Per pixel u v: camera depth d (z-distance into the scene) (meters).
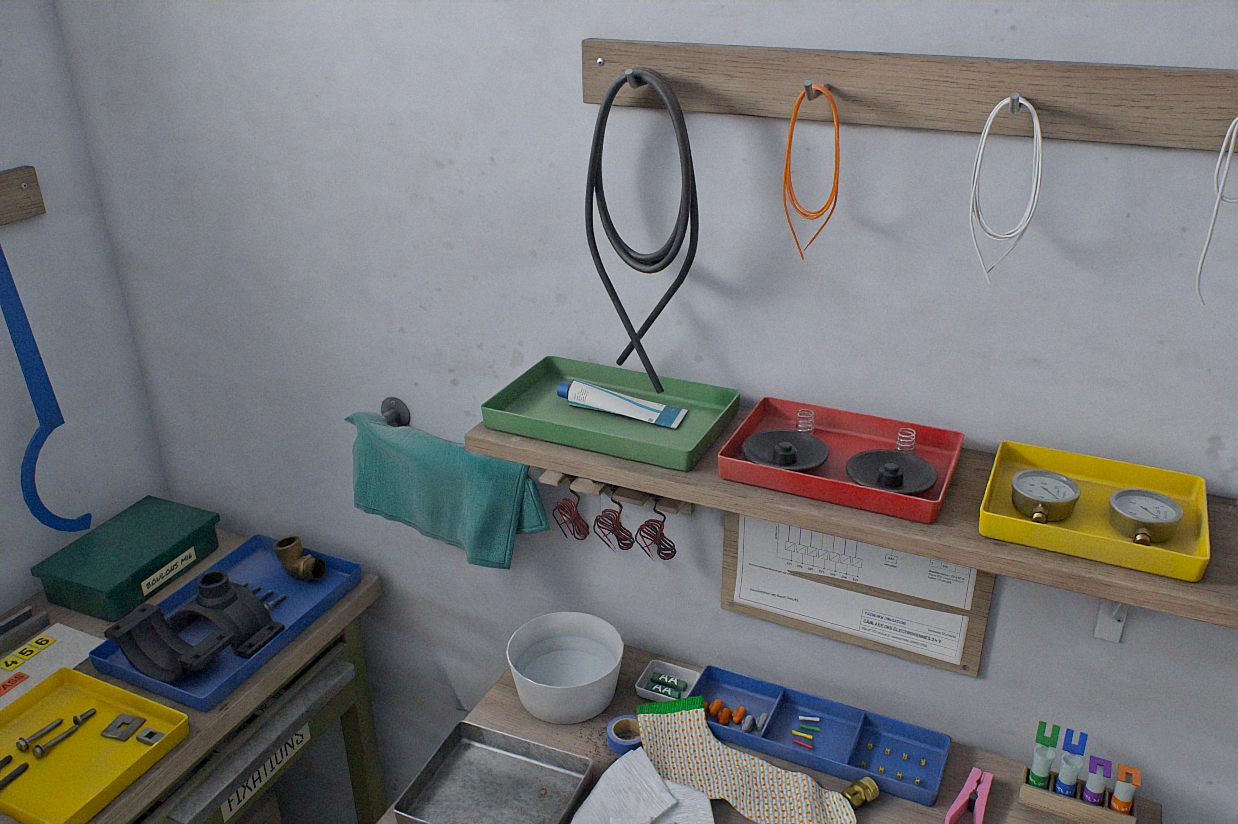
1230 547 1.001
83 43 1.518
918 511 1.036
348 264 1.472
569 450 1.188
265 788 1.523
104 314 1.684
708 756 1.307
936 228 1.100
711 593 1.433
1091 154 1.007
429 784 1.272
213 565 1.651
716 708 1.375
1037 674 1.266
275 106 1.413
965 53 1.019
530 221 1.313
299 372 1.605
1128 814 1.219
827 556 1.313
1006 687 1.292
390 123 1.343
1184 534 1.016
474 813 1.232
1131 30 0.952
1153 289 1.033
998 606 1.251
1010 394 1.139
